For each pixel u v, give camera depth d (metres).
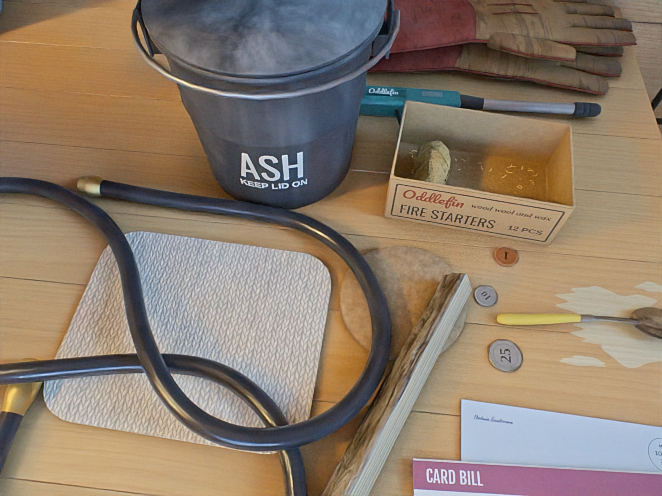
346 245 0.400
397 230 0.430
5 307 0.390
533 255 0.418
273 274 0.402
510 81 0.529
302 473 0.316
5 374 0.330
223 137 0.367
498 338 0.380
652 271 0.411
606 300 0.397
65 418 0.343
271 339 0.374
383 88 0.494
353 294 0.392
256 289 0.395
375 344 0.357
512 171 0.461
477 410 0.350
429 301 0.379
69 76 0.528
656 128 0.495
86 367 0.339
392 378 0.346
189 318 0.382
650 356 0.373
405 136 0.472
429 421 0.348
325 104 0.345
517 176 0.458
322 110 0.349
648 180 0.461
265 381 0.357
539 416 0.349
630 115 0.504
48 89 0.517
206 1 0.322
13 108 0.503
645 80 0.687
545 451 0.337
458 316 0.383
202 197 0.430
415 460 0.330
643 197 0.451
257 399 0.337
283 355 0.368
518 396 0.357
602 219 0.438
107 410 0.346
